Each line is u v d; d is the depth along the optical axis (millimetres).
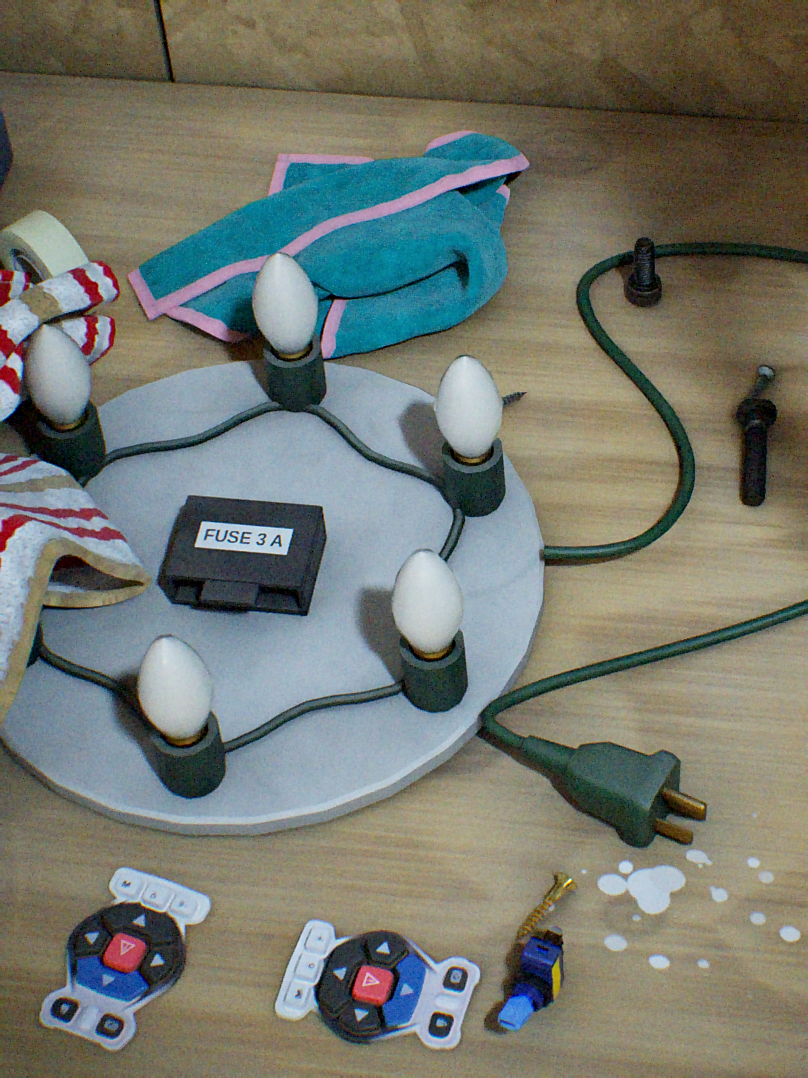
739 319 1215
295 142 1312
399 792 1041
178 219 1276
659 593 1106
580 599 1105
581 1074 954
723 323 1214
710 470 1152
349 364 1204
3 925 1006
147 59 1342
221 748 1022
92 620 1091
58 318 1118
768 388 1185
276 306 1119
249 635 1083
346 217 1239
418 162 1261
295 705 1058
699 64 1293
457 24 1296
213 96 1339
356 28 1307
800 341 1204
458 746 1050
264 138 1315
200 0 1308
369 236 1224
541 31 1292
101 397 1196
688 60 1292
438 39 1305
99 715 1058
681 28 1278
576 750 1024
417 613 1004
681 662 1080
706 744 1052
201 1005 979
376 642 1078
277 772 1035
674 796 1007
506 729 1039
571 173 1289
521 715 1065
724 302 1223
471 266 1202
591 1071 954
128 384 1201
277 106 1331
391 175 1256
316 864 1019
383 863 1019
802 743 1050
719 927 994
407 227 1223
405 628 1013
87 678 1067
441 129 1315
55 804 1043
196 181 1294
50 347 1089
